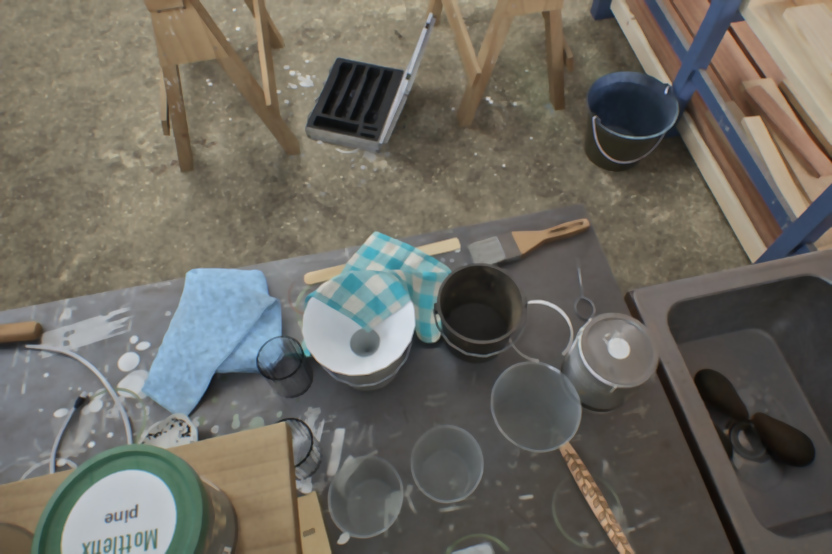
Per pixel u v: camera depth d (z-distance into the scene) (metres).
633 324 0.808
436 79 2.447
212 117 2.326
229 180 2.177
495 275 0.879
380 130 2.235
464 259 1.004
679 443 0.857
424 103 2.381
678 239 2.072
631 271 2.007
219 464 0.411
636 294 1.004
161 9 1.565
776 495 1.042
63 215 2.092
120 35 2.548
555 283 0.983
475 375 0.902
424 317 0.940
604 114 2.270
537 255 1.010
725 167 2.019
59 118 2.313
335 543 0.787
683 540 0.794
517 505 0.813
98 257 2.010
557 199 2.154
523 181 2.193
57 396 0.881
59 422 0.862
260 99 1.979
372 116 2.330
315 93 2.399
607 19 2.634
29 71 2.436
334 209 2.121
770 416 1.069
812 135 2.066
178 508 0.315
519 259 1.003
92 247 2.029
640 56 2.418
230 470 0.409
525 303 0.843
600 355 0.785
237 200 2.134
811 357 1.099
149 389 0.874
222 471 0.409
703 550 0.789
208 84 2.411
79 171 2.188
